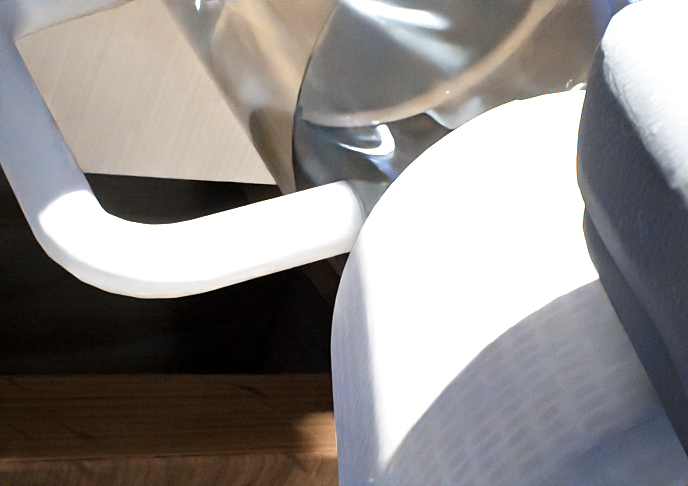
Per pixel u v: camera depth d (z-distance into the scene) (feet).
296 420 1.821
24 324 2.702
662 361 0.272
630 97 0.290
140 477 1.697
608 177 0.292
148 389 1.775
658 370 0.274
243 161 1.528
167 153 1.487
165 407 1.761
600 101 0.300
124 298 2.761
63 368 2.789
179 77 1.447
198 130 1.487
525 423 0.313
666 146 0.275
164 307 2.808
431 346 0.382
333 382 0.499
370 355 0.423
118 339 2.804
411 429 0.358
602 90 0.301
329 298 2.287
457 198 0.458
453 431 0.337
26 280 2.655
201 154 1.503
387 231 0.489
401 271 0.442
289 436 1.795
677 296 0.262
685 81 0.285
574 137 0.466
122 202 2.650
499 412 0.326
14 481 1.627
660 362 0.273
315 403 1.858
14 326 2.696
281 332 2.912
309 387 1.878
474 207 0.442
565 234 0.389
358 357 0.438
